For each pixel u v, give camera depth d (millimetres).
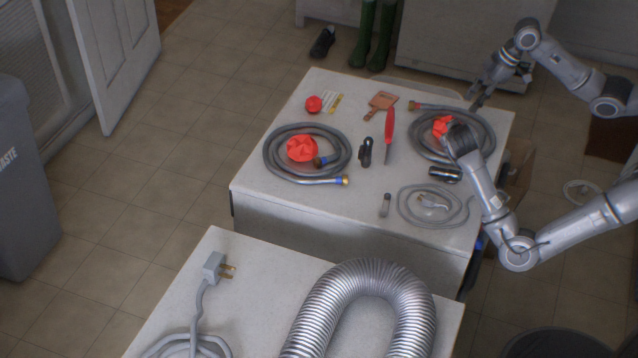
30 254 2809
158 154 3401
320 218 1760
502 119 1991
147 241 3013
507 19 3404
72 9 2893
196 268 1615
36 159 2609
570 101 3693
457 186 1798
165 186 3247
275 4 4371
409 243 1696
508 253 1526
